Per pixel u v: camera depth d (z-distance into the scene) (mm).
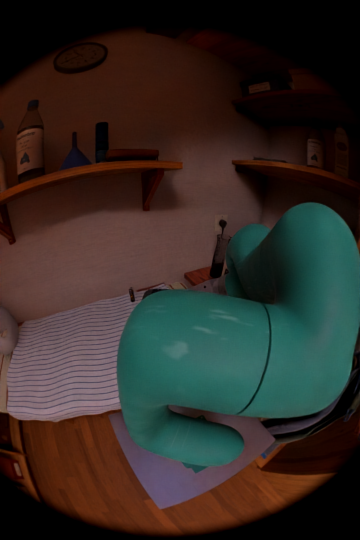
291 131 387
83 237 481
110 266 587
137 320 84
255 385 53
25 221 347
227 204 674
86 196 415
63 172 239
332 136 205
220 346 63
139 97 271
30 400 224
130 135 356
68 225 434
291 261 76
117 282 639
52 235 422
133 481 379
